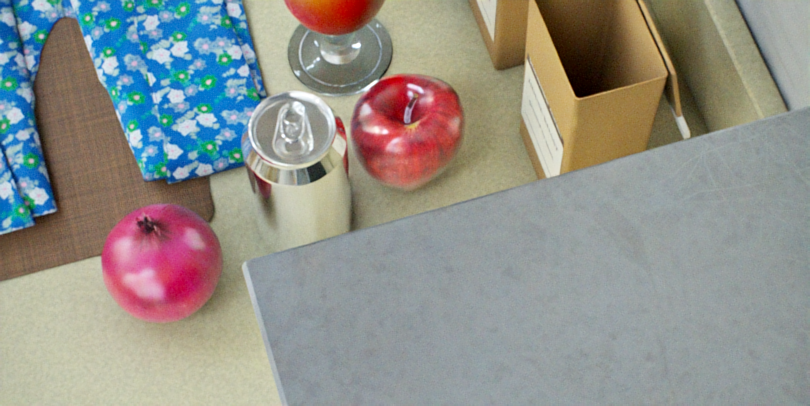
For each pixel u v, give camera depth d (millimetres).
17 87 1146
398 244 469
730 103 1083
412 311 459
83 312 1079
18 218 1094
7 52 1159
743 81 1048
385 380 450
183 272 1024
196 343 1069
